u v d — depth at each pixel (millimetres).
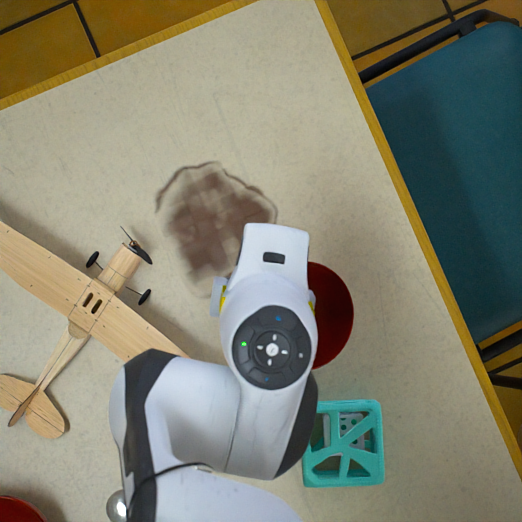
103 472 1415
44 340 1427
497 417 1408
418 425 1409
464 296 1718
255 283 1125
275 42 1444
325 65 1441
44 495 1415
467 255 1724
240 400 1069
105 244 1433
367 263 1423
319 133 1435
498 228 1726
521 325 2158
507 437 1406
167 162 1438
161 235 1432
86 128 1443
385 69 1783
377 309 1419
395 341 1416
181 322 1424
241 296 1073
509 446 1405
